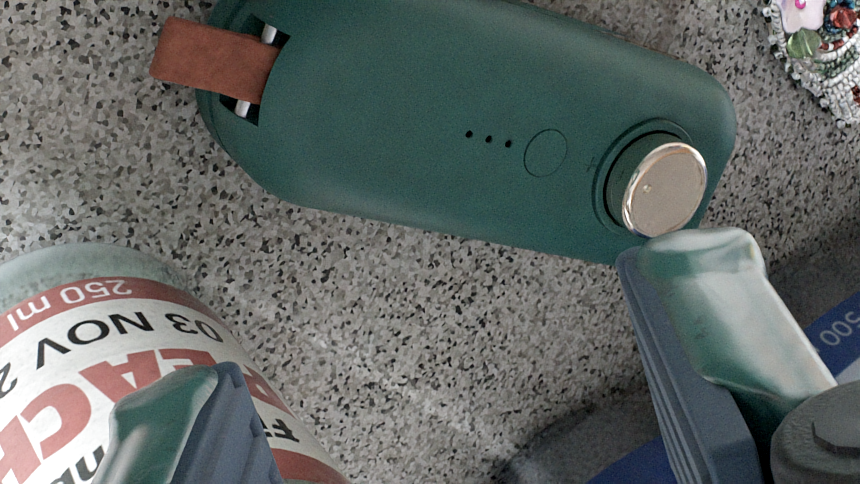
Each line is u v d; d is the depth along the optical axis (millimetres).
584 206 277
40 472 205
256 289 283
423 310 306
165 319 234
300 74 235
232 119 241
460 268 306
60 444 207
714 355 113
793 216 352
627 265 138
